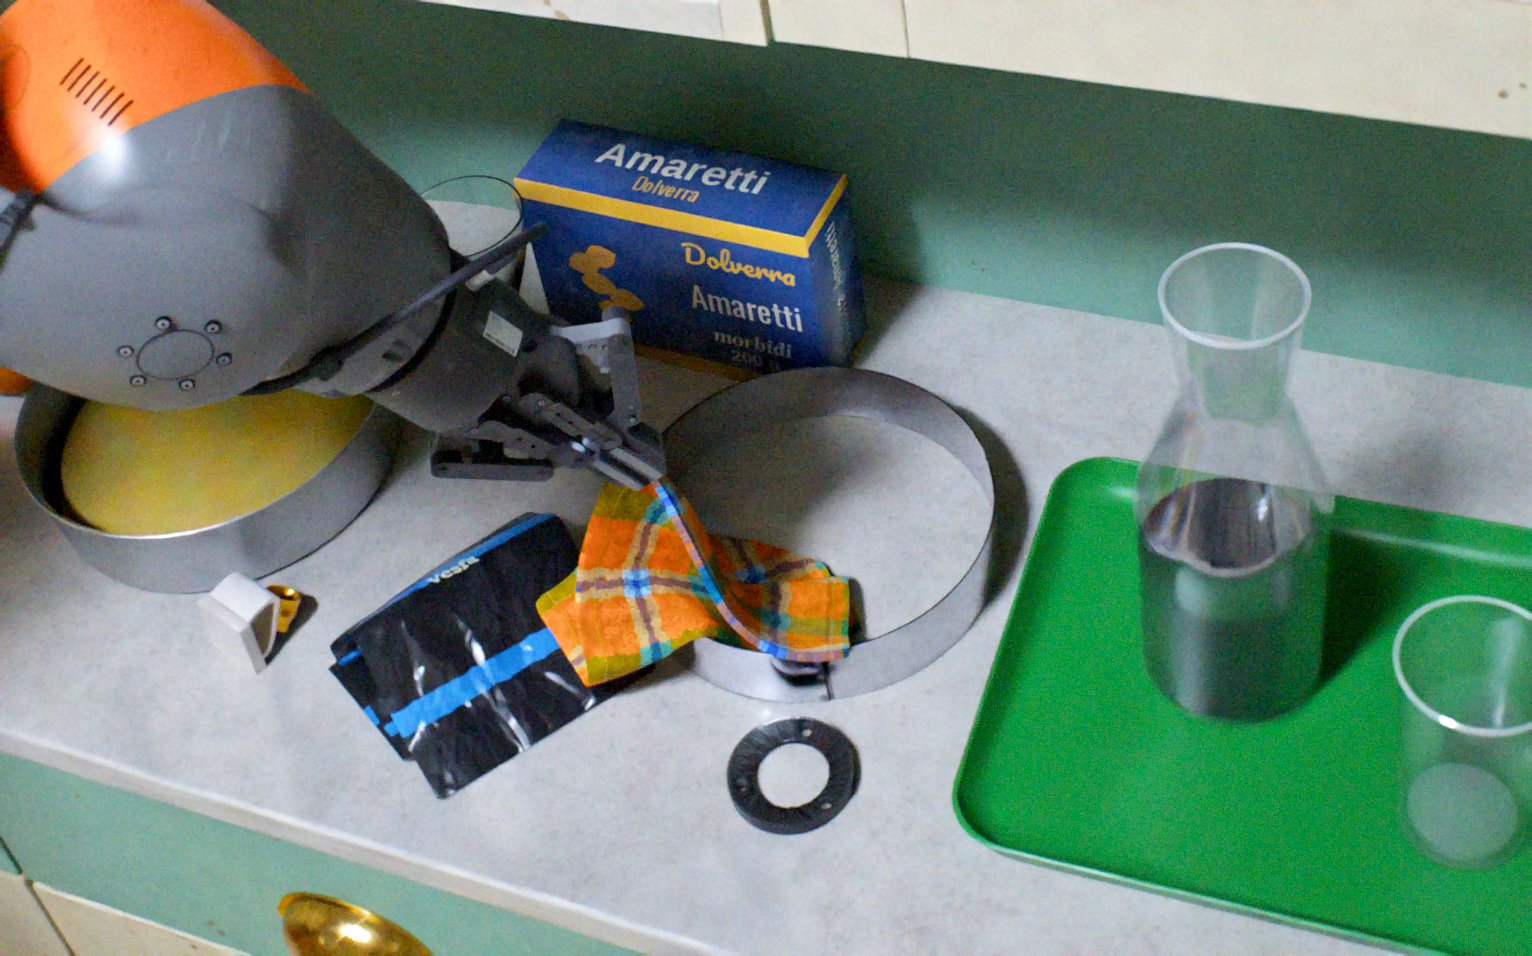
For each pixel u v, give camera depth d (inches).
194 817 45.21
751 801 41.01
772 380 48.10
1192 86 29.50
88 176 30.98
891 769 41.42
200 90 31.65
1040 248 49.56
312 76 55.75
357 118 56.14
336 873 44.22
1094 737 41.19
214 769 43.71
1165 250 48.09
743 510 47.08
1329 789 39.61
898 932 38.75
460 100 54.10
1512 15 26.84
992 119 47.58
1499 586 42.55
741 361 49.62
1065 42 29.87
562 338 37.72
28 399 49.75
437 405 36.57
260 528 46.40
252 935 48.22
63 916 52.20
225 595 45.35
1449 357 46.87
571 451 39.69
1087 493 45.68
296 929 45.31
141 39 31.73
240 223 30.95
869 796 41.03
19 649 46.96
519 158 54.65
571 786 42.17
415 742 42.86
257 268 31.02
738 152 48.59
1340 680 41.39
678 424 47.34
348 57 54.71
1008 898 38.96
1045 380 48.81
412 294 34.79
